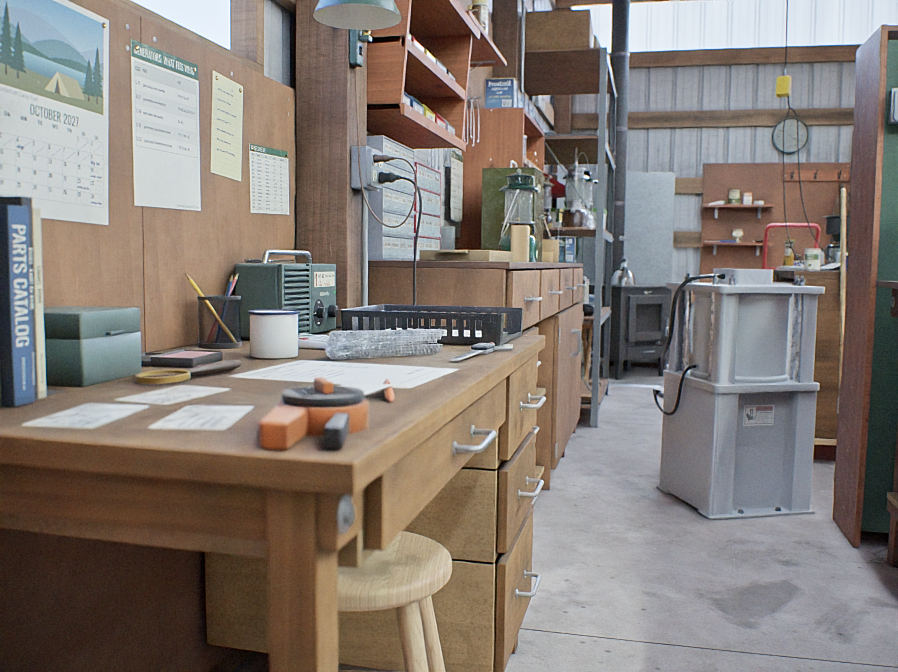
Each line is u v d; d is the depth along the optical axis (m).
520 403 1.605
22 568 1.174
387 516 0.796
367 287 2.119
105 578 1.363
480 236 3.758
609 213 5.703
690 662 1.893
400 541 1.386
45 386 0.967
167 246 1.506
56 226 1.217
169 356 1.294
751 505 3.081
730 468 2.978
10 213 0.887
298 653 0.740
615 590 2.318
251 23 1.837
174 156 1.514
